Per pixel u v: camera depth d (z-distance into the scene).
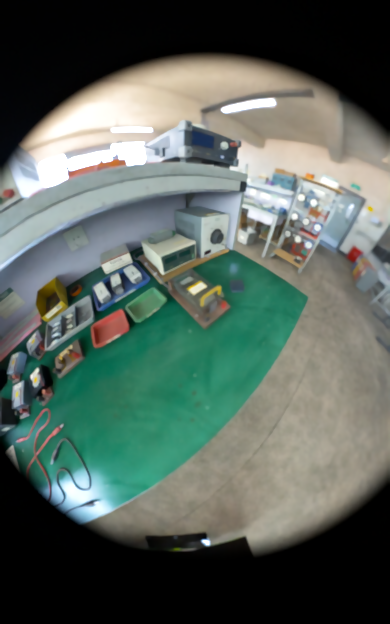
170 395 0.230
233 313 0.369
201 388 0.244
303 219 1.532
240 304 0.391
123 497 0.083
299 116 0.964
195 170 0.237
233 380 0.258
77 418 0.158
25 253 0.201
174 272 0.449
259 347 0.308
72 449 0.112
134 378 0.241
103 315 0.332
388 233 1.561
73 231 0.311
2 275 0.147
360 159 1.198
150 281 0.432
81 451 0.117
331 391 0.839
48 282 0.311
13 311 0.220
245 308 0.383
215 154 0.249
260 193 2.010
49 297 0.329
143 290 0.403
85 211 0.150
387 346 1.031
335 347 1.131
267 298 0.415
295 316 0.375
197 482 0.467
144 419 0.193
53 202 0.097
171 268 0.433
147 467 0.134
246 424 0.739
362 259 2.103
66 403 0.169
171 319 0.343
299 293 0.447
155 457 0.150
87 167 0.165
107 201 0.168
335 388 0.851
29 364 0.185
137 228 0.518
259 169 3.700
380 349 1.072
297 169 2.800
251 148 3.240
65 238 0.300
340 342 1.171
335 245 3.490
